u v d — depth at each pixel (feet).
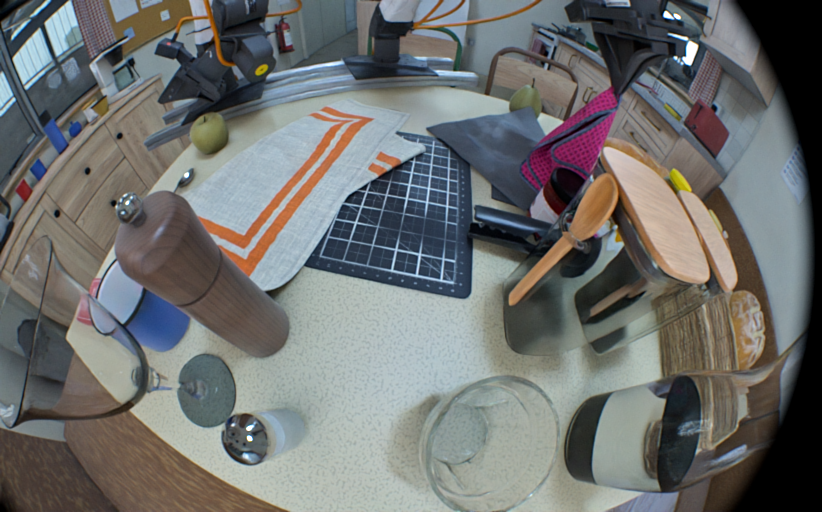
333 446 0.557
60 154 1.702
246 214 0.969
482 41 7.156
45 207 1.387
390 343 0.714
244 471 0.495
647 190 0.274
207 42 1.025
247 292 0.494
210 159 1.225
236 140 1.310
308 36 8.996
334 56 9.382
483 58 7.774
